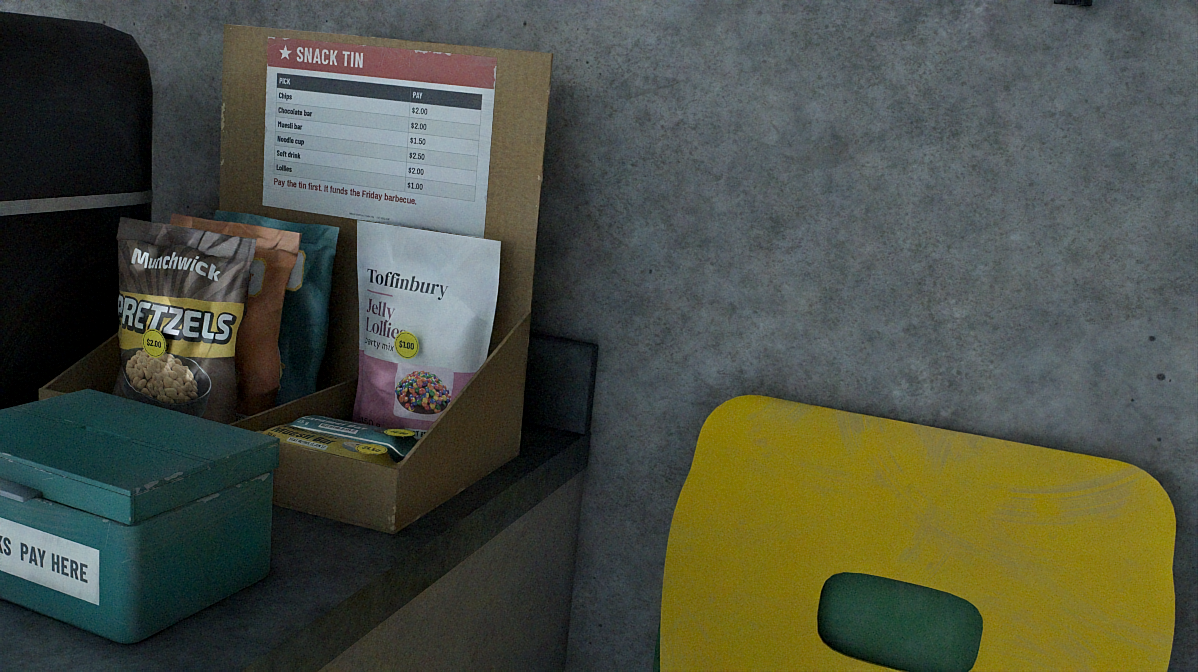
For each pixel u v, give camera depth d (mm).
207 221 902
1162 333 838
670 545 926
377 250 897
